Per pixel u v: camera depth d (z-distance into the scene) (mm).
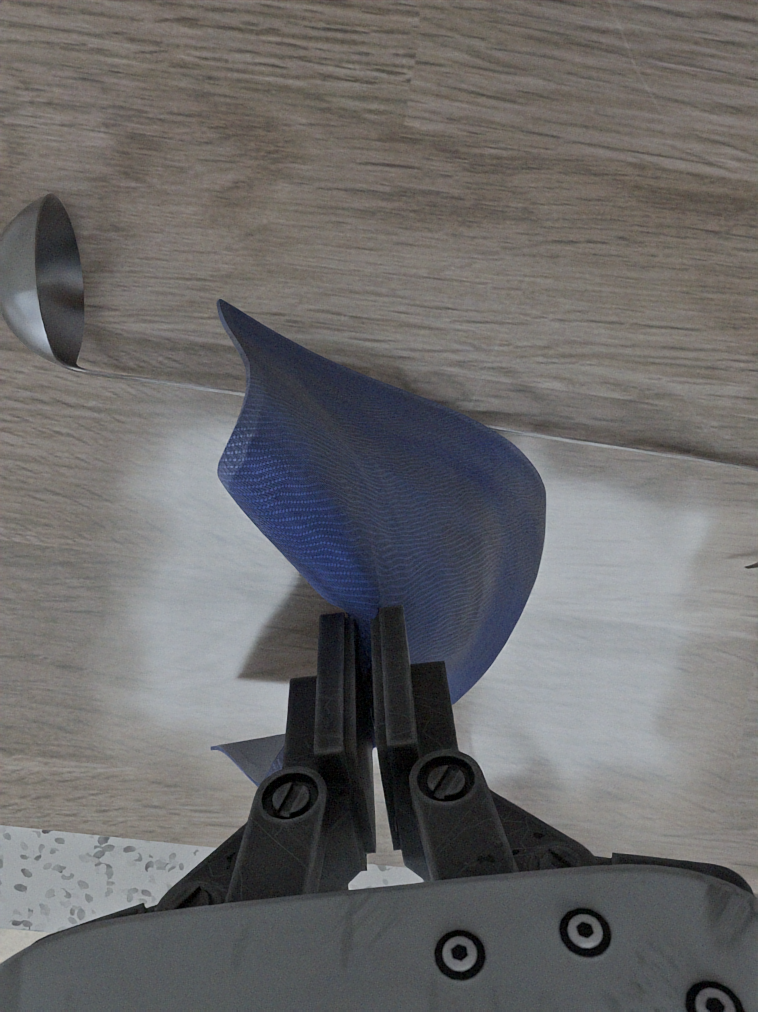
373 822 155
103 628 346
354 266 329
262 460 165
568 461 345
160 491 339
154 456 337
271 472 165
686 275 336
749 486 350
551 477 345
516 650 356
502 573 267
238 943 96
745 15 322
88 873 362
